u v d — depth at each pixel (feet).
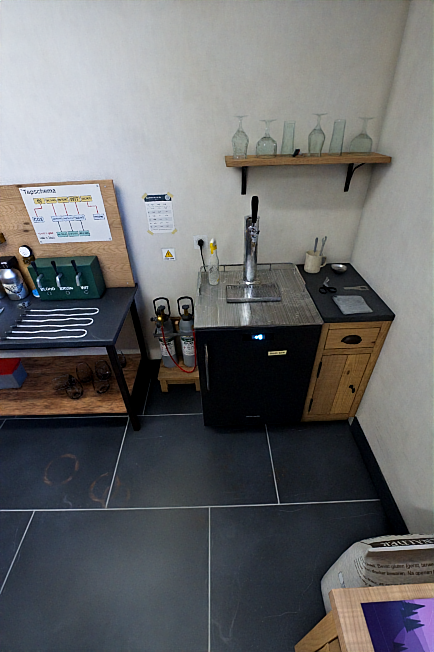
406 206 4.194
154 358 7.598
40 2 3.771
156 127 4.658
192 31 3.990
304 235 5.751
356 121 4.647
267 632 3.813
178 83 4.332
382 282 4.907
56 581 4.305
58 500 5.250
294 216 5.531
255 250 5.116
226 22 3.941
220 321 4.587
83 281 5.544
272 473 5.546
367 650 1.745
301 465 5.650
